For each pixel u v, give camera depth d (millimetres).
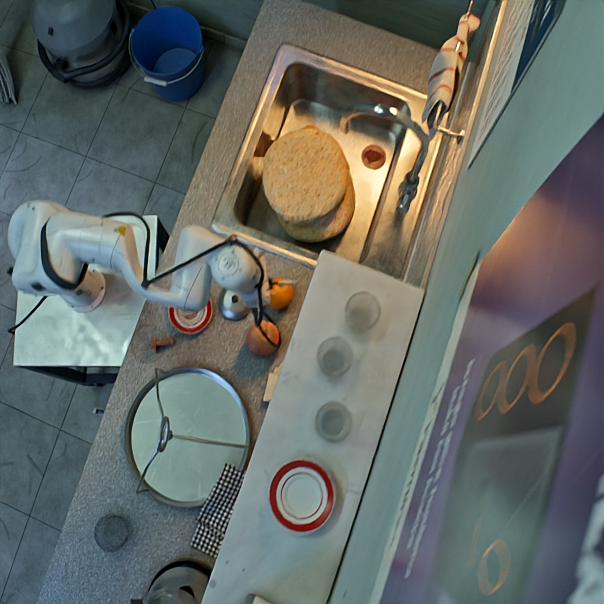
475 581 362
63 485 2444
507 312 499
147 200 2658
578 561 245
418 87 1762
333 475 1094
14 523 2415
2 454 2464
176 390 1604
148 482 1562
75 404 2502
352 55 1780
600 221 348
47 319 1825
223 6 2540
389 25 2264
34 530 2411
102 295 1828
